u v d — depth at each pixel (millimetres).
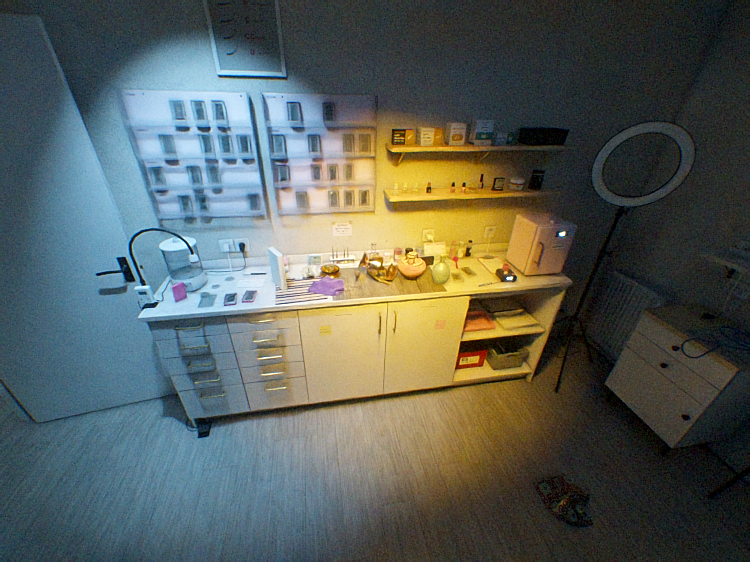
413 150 1716
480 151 1956
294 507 1699
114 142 1616
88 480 1801
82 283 1760
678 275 2132
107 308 1867
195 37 1467
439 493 1771
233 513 1671
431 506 1714
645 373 1985
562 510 1674
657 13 1747
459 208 2132
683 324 1821
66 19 1367
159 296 1756
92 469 1852
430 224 2154
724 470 1912
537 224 1882
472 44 1669
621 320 2451
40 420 2088
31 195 1506
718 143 1873
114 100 1532
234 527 1617
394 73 1674
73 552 1523
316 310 1766
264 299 1748
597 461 1943
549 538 1601
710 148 1912
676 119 2074
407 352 2054
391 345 1999
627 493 1790
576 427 2139
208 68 1531
